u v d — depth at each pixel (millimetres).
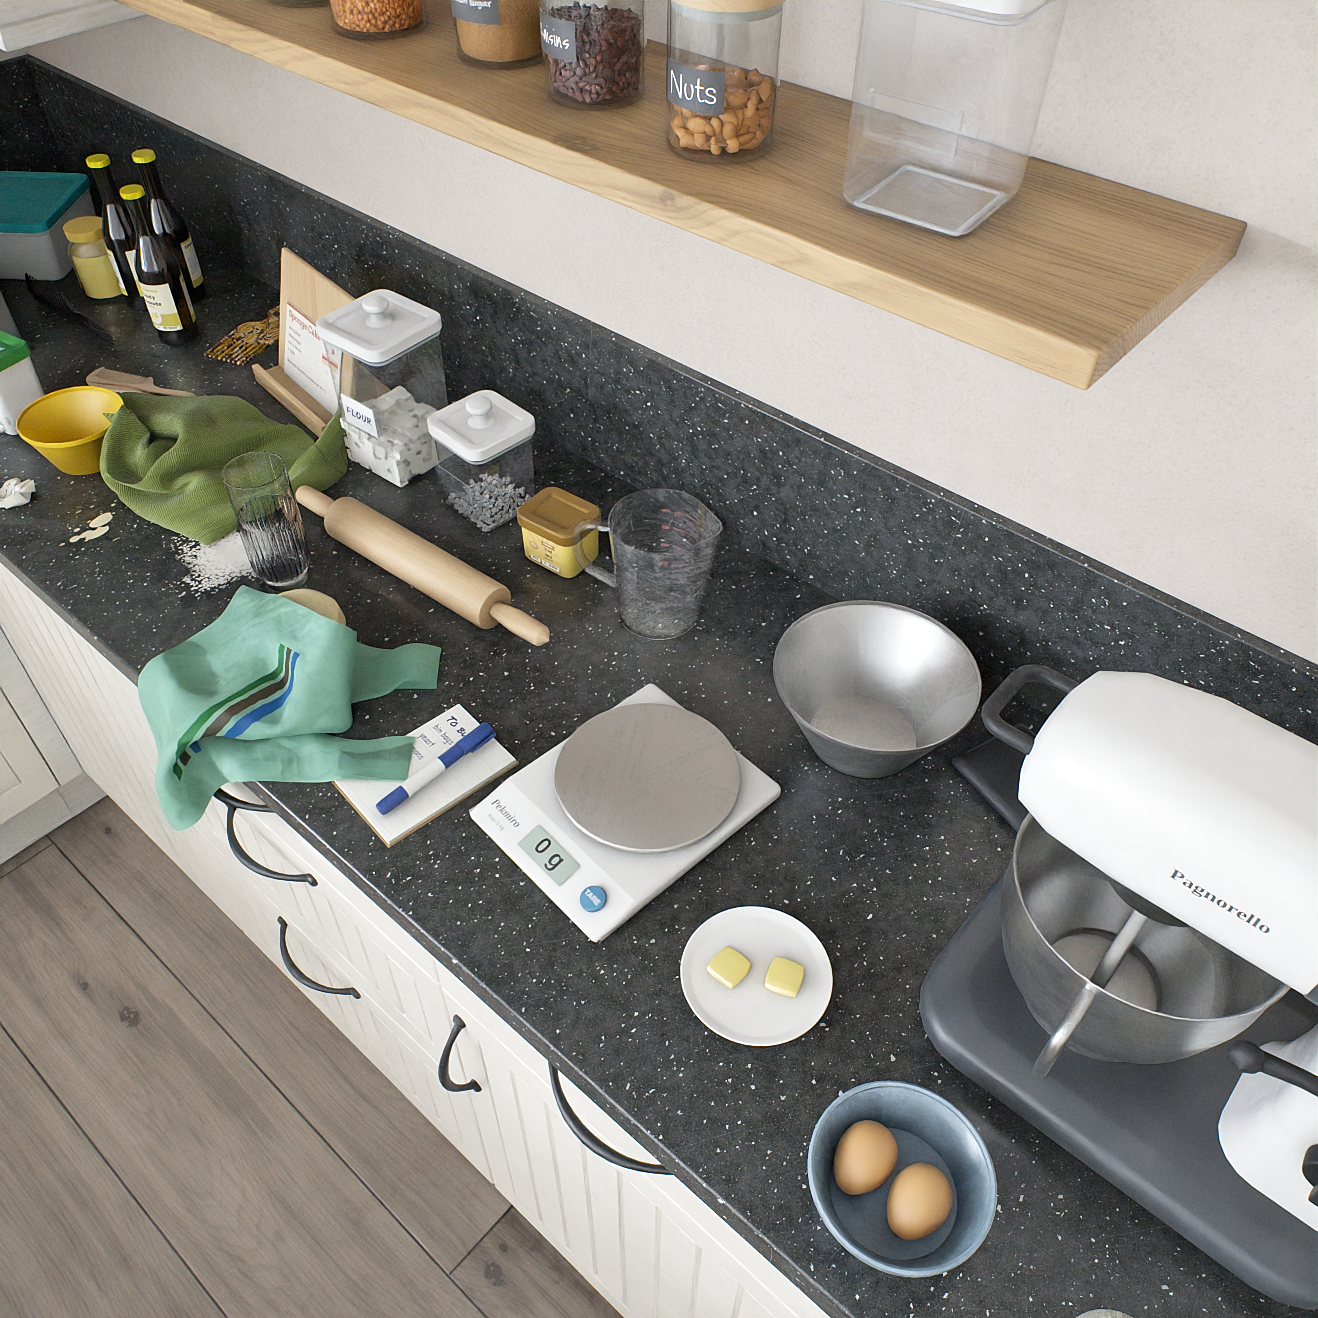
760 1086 906
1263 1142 804
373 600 1298
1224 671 1007
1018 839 841
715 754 1098
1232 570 965
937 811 1095
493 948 990
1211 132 792
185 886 2083
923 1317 792
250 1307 1602
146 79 1744
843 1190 829
